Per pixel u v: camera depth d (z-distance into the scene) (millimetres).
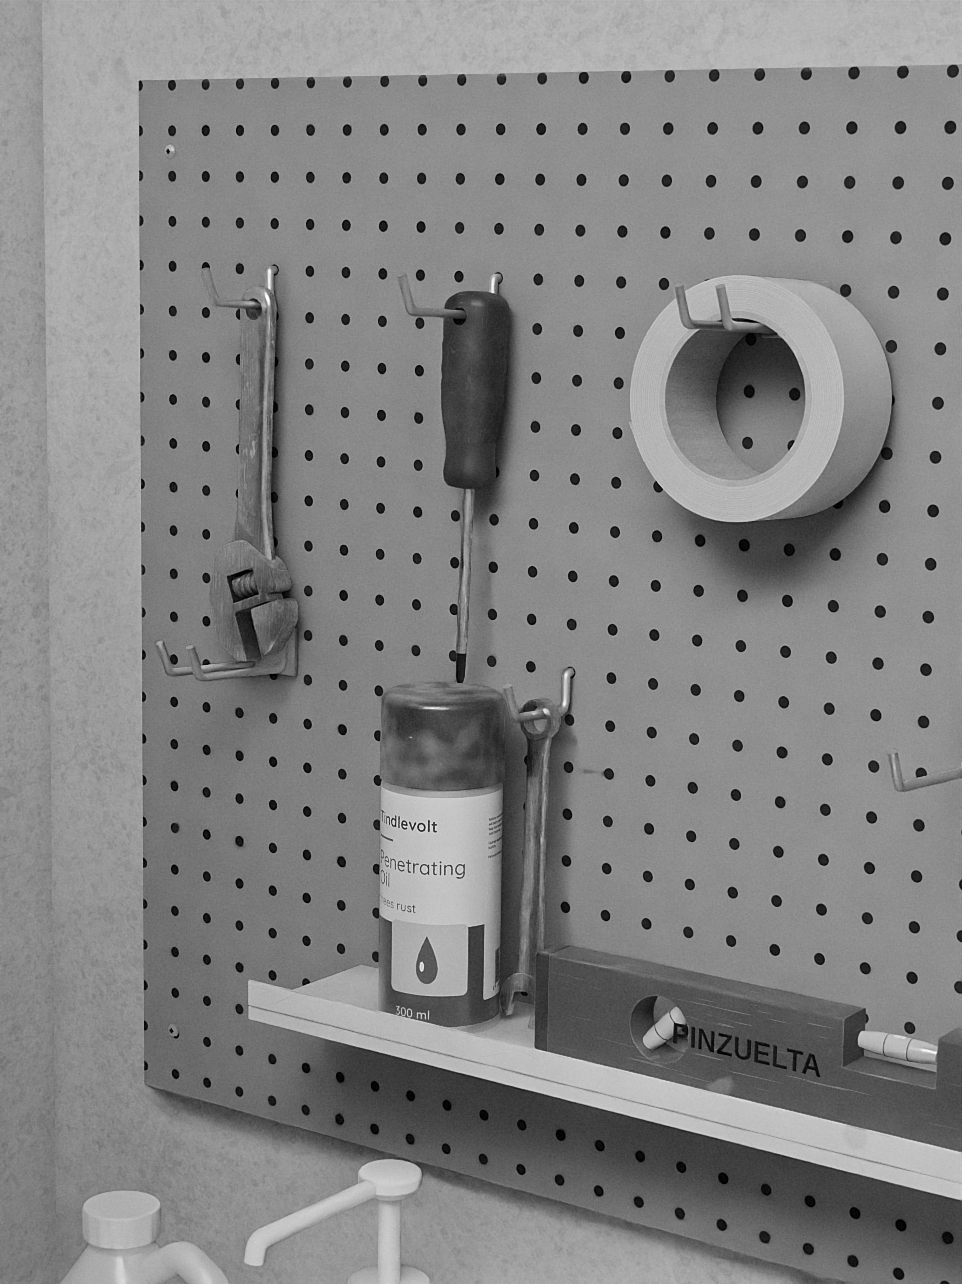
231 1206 1587
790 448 1267
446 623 1404
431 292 1382
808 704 1279
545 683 1371
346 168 1405
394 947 1348
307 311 1434
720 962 1328
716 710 1311
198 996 1548
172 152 1475
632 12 1316
